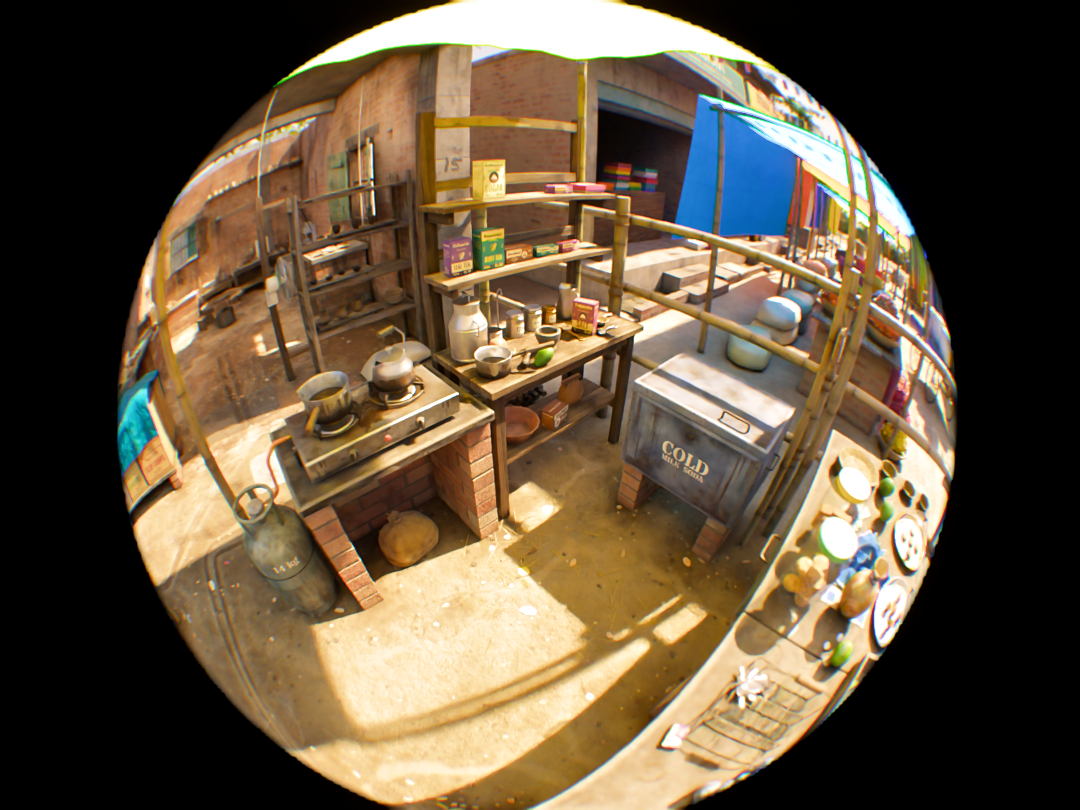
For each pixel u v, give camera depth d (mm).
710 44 663
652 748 466
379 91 2471
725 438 1405
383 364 1286
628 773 423
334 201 3808
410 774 868
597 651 1410
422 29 614
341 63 1406
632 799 358
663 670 1311
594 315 1842
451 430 1409
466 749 1025
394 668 1298
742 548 1791
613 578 1705
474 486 1652
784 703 472
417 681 1263
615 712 1172
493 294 3166
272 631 1303
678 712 526
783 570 762
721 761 394
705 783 346
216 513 1811
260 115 2132
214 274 5040
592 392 2360
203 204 3937
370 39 529
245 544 1167
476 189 1389
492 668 1344
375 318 3025
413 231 2869
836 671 478
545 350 1622
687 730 478
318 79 1990
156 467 1678
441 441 1380
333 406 1160
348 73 2256
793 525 871
